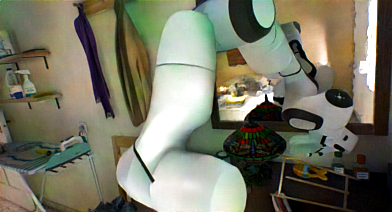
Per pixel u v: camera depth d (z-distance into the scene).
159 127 0.354
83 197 2.053
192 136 1.269
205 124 1.206
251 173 0.870
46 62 1.759
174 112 0.337
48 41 1.685
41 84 1.890
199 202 0.284
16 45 1.918
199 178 0.297
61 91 1.776
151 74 1.294
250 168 0.880
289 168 0.980
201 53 0.351
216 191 0.282
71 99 1.739
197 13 0.367
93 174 1.812
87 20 1.344
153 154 0.360
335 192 0.790
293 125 0.659
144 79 1.204
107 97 1.492
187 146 1.306
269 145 0.798
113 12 1.308
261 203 0.790
